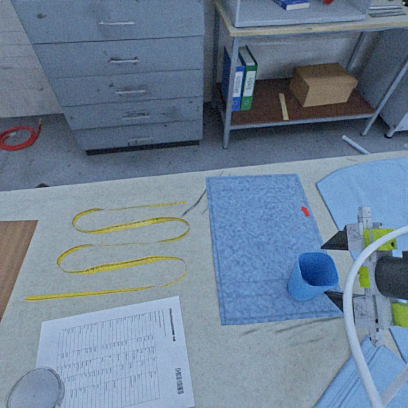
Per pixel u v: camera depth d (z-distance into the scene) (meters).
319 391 0.441
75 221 0.623
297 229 0.617
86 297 0.525
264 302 0.519
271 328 0.496
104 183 0.695
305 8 1.468
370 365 0.461
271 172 0.726
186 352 0.471
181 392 0.437
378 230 0.373
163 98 1.653
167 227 0.621
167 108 1.712
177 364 0.460
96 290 0.533
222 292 0.530
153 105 1.680
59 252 0.580
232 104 1.896
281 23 1.388
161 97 1.645
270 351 0.474
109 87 1.547
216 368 0.458
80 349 0.471
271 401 0.432
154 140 1.898
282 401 0.433
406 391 0.441
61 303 0.517
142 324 0.497
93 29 1.309
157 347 0.475
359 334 0.493
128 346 0.475
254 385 0.445
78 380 0.445
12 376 0.448
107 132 1.786
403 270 0.345
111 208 0.650
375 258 0.381
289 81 2.183
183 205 0.658
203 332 0.491
